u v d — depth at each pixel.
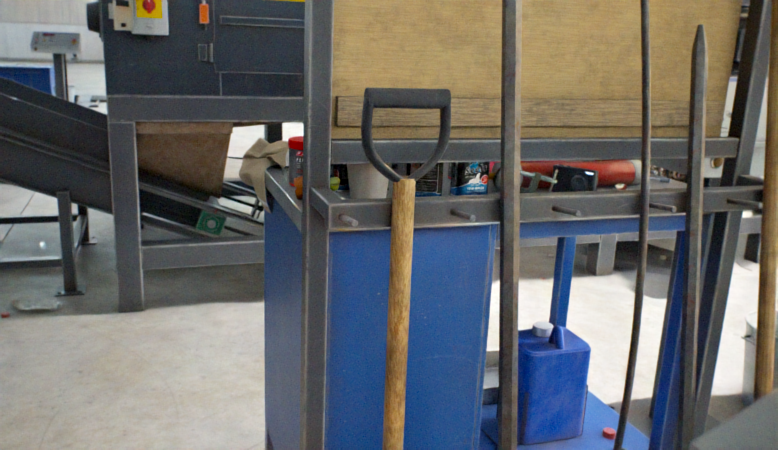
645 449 1.706
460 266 1.364
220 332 2.730
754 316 2.359
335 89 1.191
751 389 2.274
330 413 1.357
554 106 1.312
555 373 1.669
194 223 3.338
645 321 3.012
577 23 1.300
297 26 2.778
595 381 2.453
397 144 1.197
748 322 2.262
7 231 3.946
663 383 1.639
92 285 3.173
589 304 3.185
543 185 1.481
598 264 3.564
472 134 1.291
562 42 1.301
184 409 2.164
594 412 1.869
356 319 1.323
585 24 1.306
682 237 1.560
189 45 2.698
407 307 1.068
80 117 3.537
